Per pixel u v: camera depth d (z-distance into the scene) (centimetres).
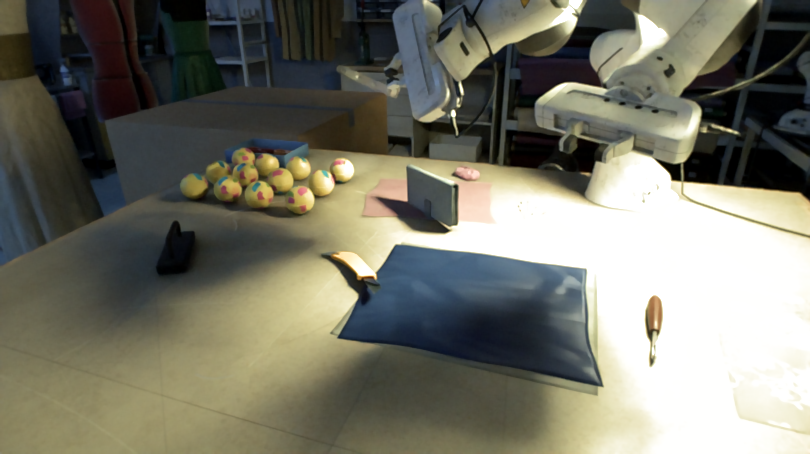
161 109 212.3
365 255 90.9
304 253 91.9
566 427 53.6
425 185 104.5
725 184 337.8
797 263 86.2
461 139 420.3
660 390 58.4
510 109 406.2
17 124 191.8
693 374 60.8
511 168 137.4
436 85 74.9
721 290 78.5
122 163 199.2
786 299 75.6
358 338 68.3
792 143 223.2
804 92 294.6
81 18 223.3
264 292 79.5
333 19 400.4
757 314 72.2
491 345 66.7
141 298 78.0
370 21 397.9
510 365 62.9
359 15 404.1
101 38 229.6
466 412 55.8
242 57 426.3
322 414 55.7
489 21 66.9
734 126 314.9
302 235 99.0
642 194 109.6
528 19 64.7
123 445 51.6
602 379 60.4
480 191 121.0
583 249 92.3
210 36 472.6
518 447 51.2
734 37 56.5
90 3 221.6
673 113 56.6
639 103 59.1
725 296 76.9
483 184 125.6
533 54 78.0
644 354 64.5
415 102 77.5
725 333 68.2
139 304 76.4
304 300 77.3
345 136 203.5
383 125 245.3
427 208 105.2
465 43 69.1
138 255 91.6
